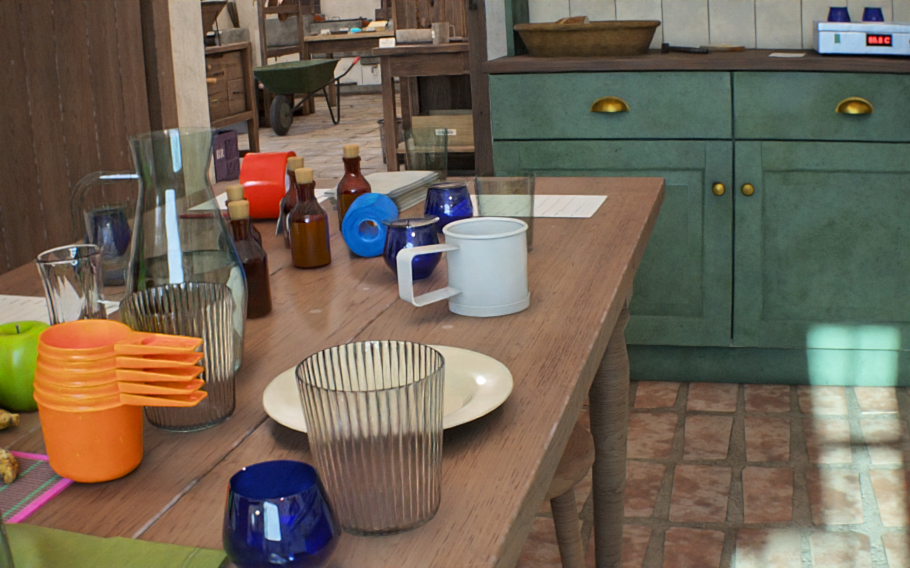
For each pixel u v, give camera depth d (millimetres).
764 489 2222
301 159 1316
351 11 12463
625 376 1692
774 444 2441
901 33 2495
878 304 2638
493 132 2796
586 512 2198
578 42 2773
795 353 2767
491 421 774
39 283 1253
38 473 708
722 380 2843
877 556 1903
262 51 9188
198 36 3861
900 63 2446
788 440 2456
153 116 3539
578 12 3053
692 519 2125
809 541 1992
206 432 779
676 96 2640
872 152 2538
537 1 3076
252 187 1485
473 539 605
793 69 2528
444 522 627
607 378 1683
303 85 8698
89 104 3125
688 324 2795
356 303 1090
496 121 2786
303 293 1138
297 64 9330
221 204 1676
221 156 6486
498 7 3128
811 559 1925
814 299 2683
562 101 2724
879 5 2804
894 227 2573
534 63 2704
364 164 6949
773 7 2893
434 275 1179
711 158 2659
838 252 2632
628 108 2680
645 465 2390
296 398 793
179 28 3719
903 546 1920
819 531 2021
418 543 604
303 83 8674
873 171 2552
